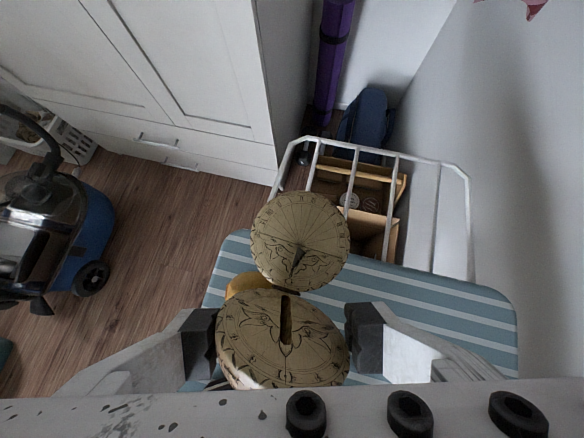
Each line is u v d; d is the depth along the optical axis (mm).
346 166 941
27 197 822
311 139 334
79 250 941
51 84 781
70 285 960
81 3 463
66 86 770
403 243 757
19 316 1095
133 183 1271
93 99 791
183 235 1176
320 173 948
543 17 400
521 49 434
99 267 1059
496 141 444
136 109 783
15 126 1342
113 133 1016
